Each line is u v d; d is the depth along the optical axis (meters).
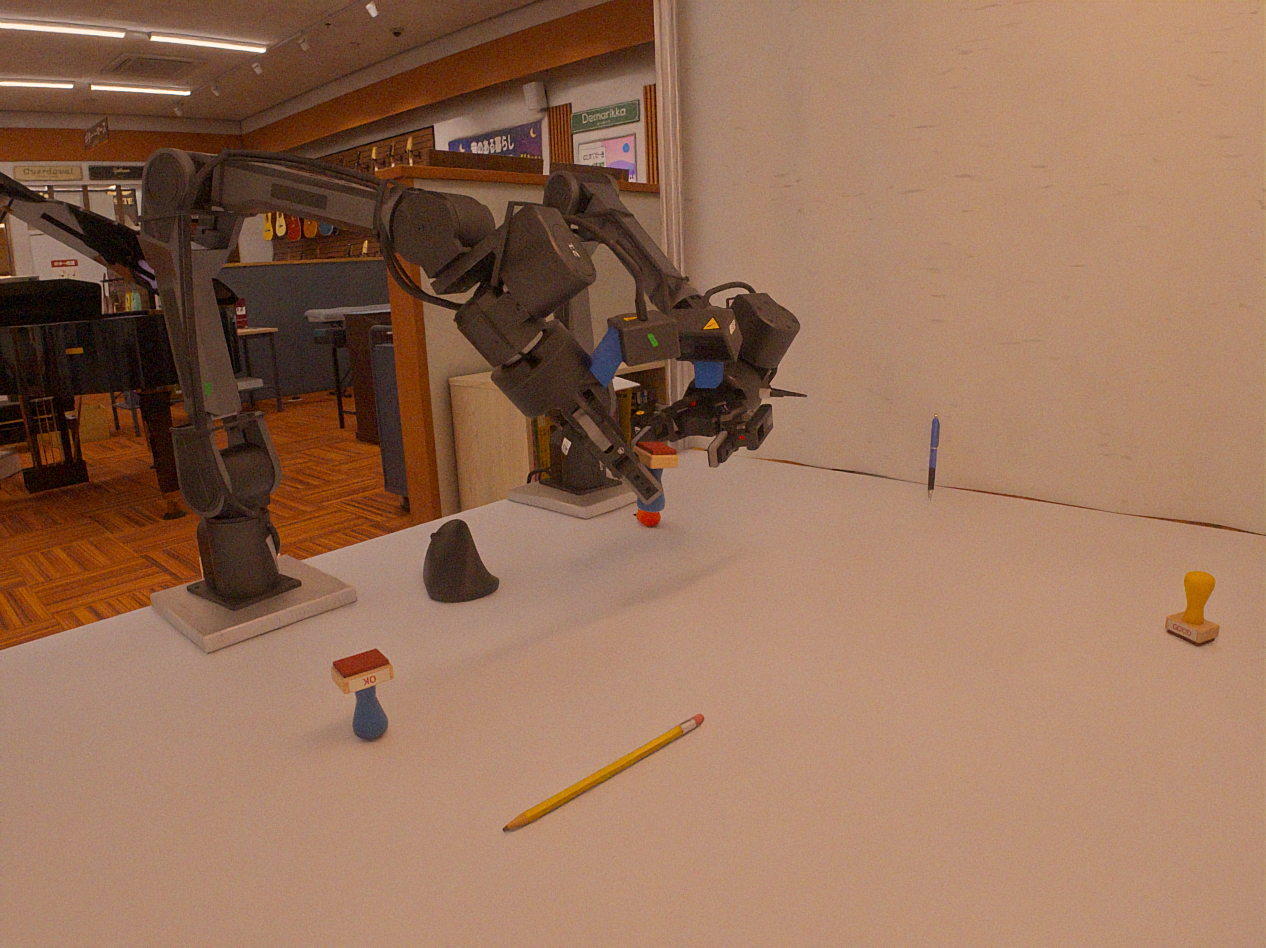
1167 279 0.914
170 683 0.644
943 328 1.112
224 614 0.745
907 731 0.551
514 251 0.605
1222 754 0.487
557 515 1.089
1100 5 0.890
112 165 10.449
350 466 4.653
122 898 0.399
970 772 0.499
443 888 0.418
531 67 7.594
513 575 0.877
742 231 1.298
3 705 0.598
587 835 0.460
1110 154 0.923
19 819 0.458
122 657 0.690
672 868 0.431
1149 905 0.370
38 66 7.699
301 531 3.462
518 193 2.246
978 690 0.599
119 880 0.412
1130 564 0.826
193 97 10.005
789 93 1.200
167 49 7.807
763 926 0.385
